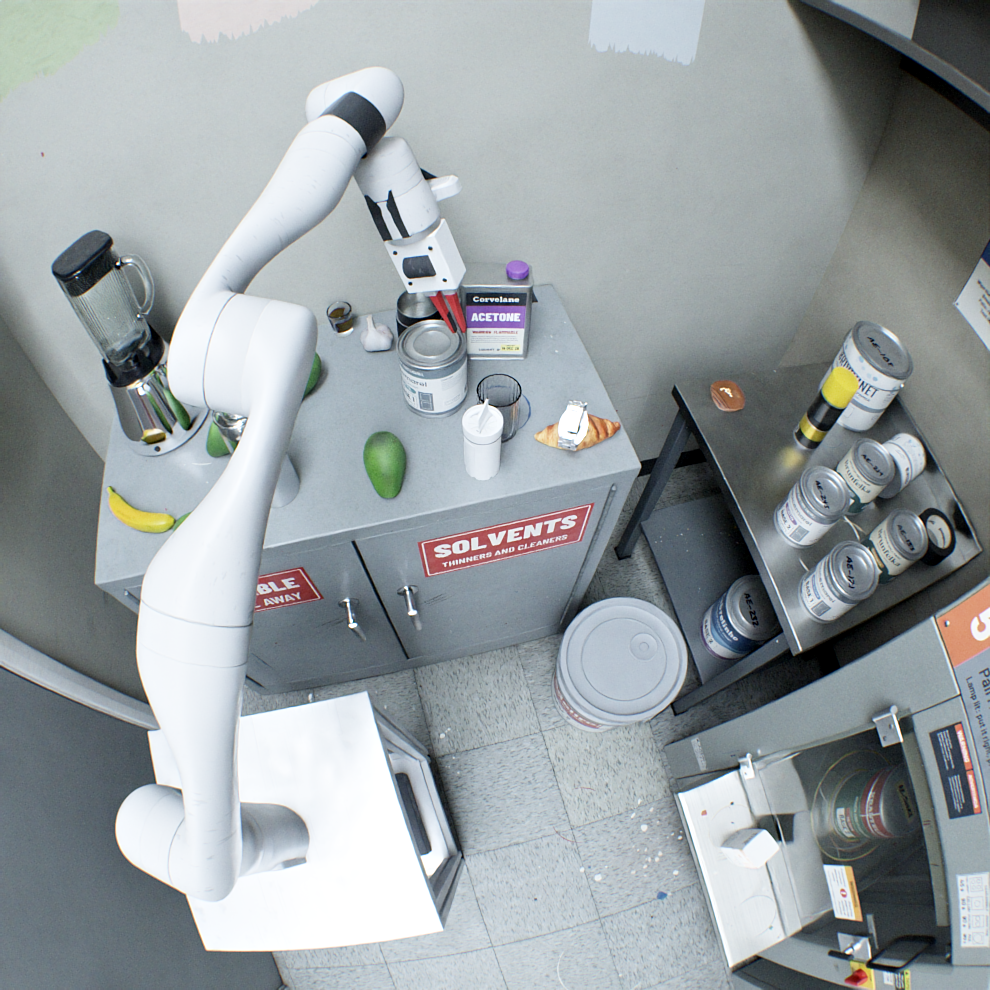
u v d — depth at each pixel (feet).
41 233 2.108
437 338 2.880
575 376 3.291
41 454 2.868
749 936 2.637
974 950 0.925
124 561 2.601
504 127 2.628
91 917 1.726
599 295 3.934
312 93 1.516
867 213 3.404
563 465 2.977
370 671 5.007
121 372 2.590
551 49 2.240
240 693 1.264
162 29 1.503
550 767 4.852
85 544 3.315
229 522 1.186
